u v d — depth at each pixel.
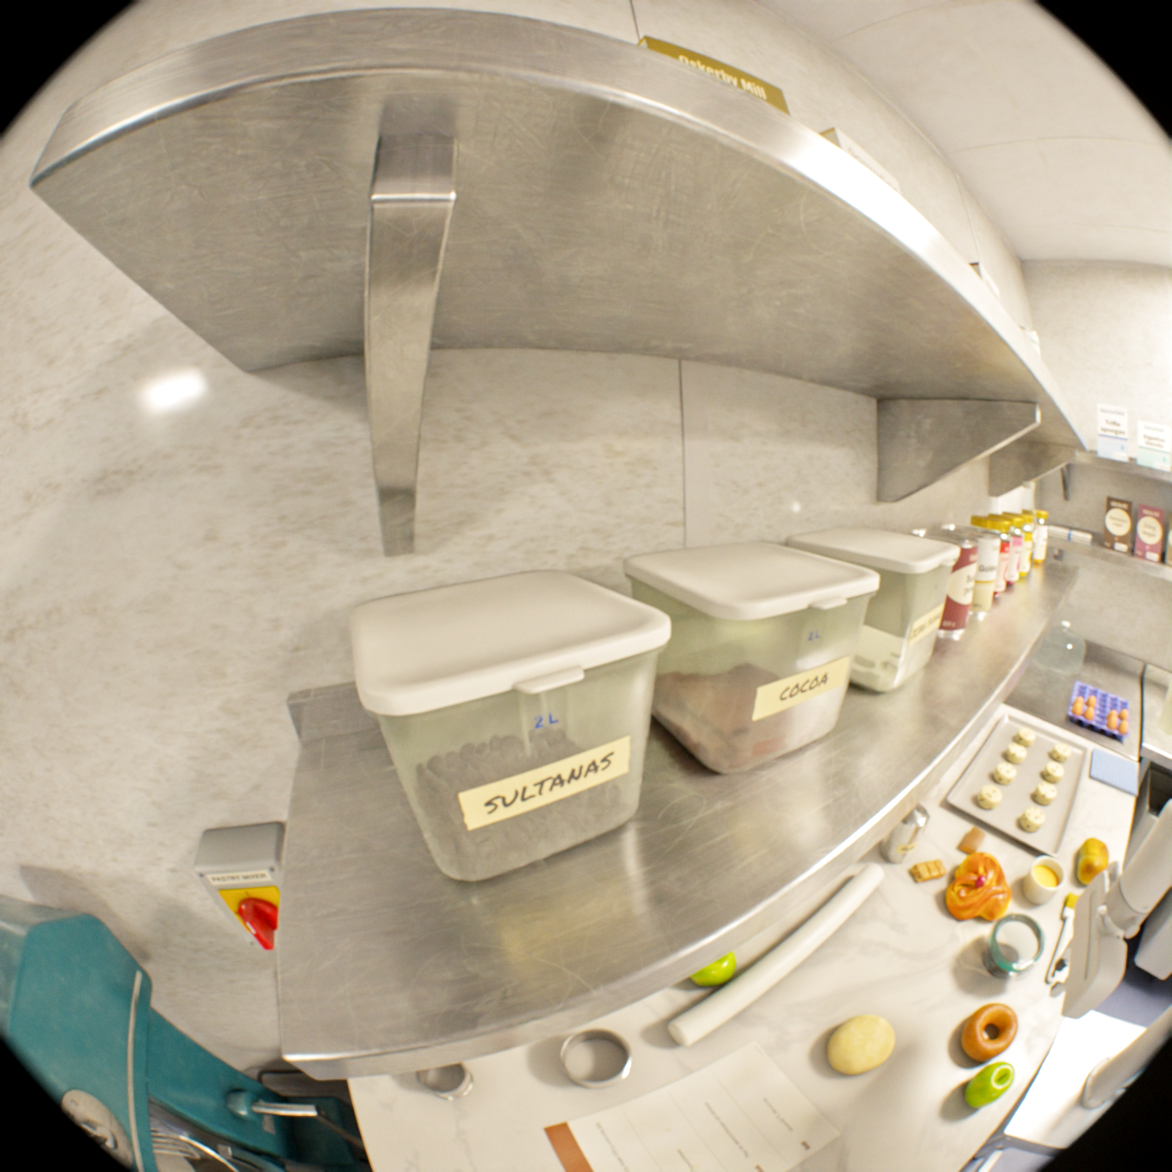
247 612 0.313
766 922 0.191
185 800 0.304
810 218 0.128
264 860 0.298
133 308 0.201
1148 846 0.129
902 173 0.549
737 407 0.472
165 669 0.283
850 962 0.460
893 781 0.252
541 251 0.174
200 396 0.257
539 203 0.131
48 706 0.216
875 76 0.433
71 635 0.229
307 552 0.327
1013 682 0.364
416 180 0.085
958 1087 0.169
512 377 0.366
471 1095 0.316
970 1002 0.295
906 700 0.346
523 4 0.225
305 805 0.259
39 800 0.203
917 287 0.167
